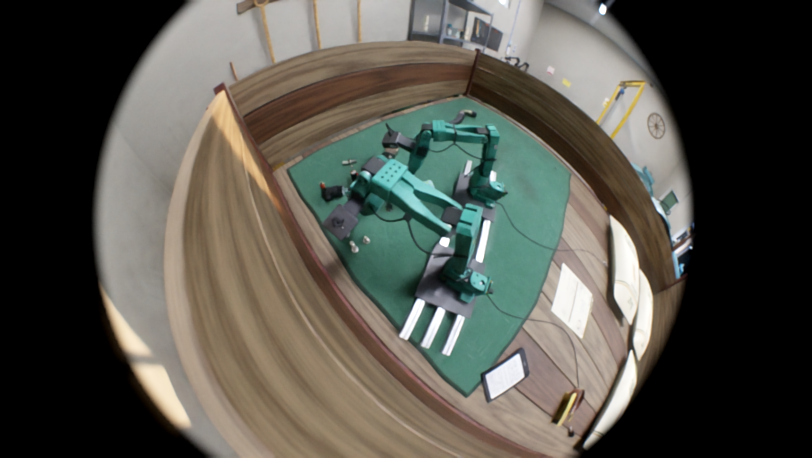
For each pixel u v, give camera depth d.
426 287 0.396
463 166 0.651
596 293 0.370
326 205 0.532
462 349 0.339
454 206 0.235
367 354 0.211
